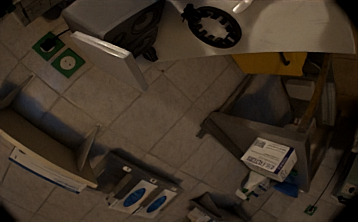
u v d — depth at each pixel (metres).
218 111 0.847
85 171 0.457
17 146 0.299
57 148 0.460
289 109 1.310
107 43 0.246
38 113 0.467
